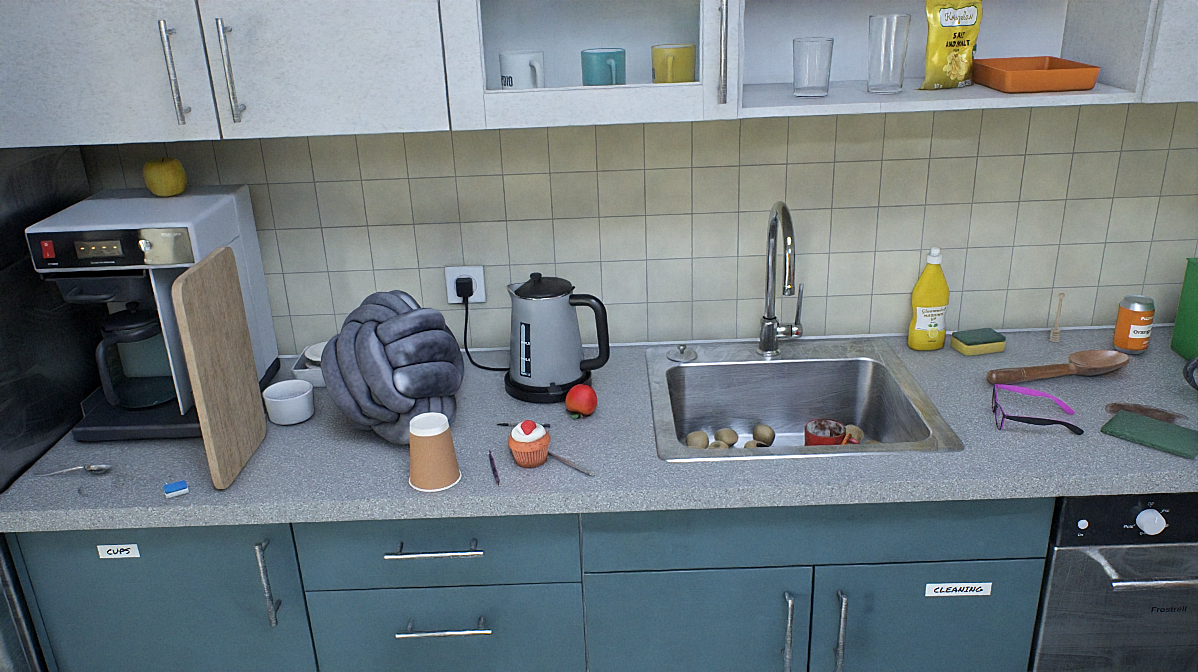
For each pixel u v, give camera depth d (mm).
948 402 1830
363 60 1607
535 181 2014
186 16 1579
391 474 1656
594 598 1704
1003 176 2013
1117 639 1729
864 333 2147
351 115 1641
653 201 2031
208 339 1569
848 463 1631
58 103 1632
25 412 1733
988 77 1748
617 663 1759
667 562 1676
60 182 1872
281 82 1620
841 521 1645
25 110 1636
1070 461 1610
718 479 1599
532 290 1856
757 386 2053
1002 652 1752
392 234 2057
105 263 1685
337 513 1592
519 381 1908
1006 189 2024
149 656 1751
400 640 1738
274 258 2077
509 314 2128
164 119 1643
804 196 2028
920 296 2016
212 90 1629
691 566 1679
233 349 1667
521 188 2020
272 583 1690
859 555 1671
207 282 1571
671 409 1846
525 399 1897
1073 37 1858
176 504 1591
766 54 1911
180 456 1746
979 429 1725
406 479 1638
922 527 1650
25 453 1729
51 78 1616
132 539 1655
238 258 1867
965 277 2098
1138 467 1583
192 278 1518
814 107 1658
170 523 1598
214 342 1591
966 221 2050
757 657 1755
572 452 1704
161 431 1791
